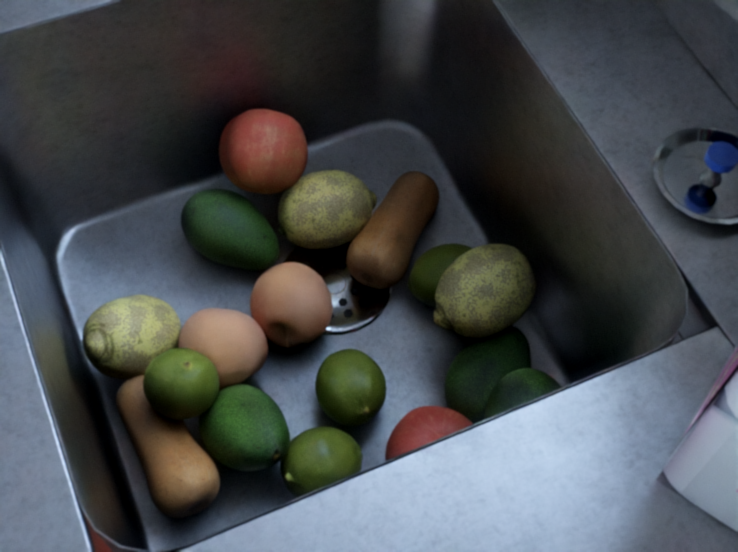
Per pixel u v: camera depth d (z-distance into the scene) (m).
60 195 0.963
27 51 0.815
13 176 0.884
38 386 0.640
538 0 0.821
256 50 0.921
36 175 0.920
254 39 0.909
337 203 0.944
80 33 0.823
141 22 0.840
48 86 0.853
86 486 0.653
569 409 0.639
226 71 0.927
